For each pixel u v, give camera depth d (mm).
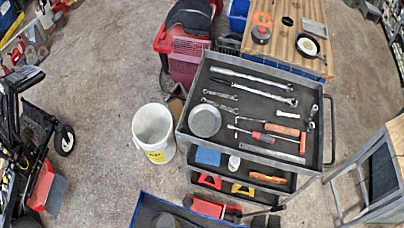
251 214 1259
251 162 1255
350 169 1496
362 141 1750
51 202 1349
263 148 930
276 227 1415
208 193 1627
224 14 2655
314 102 1037
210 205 1461
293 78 1085
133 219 768
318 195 1552
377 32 2653
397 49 2236
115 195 1615
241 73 1133
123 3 2901
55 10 2818
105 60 2340
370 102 1972
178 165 1744
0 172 1132
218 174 1228
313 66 1103
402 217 1092
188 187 1654
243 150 930
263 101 1047
